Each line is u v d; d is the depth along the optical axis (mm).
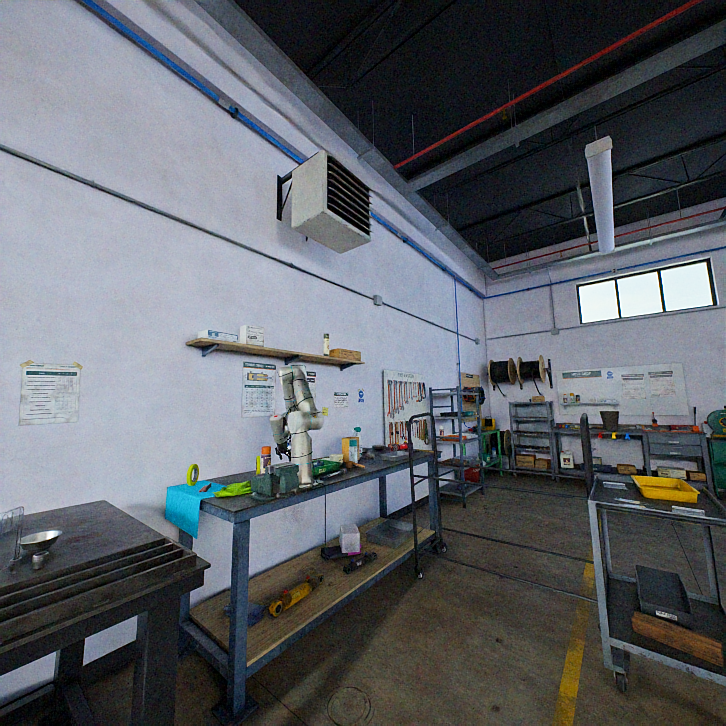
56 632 714
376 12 2527
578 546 3045
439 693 1527
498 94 3253
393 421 3904
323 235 2723
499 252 6650
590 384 5844
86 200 1779
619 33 2724
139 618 916
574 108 2815
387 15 2590
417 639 1879
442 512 4050
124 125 1958
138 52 2057
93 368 1736
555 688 1544
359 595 2320
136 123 2011
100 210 1825
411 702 1484
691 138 3849
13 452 1482
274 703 1489
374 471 2288
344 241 2828
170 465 1986
